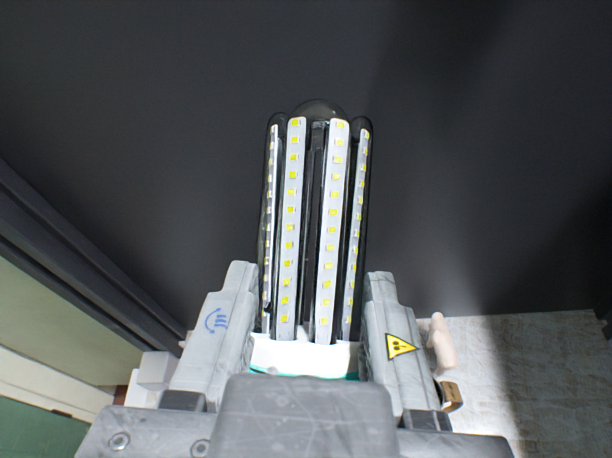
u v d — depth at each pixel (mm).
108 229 346
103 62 215
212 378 111
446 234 345
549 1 186
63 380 1085
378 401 70
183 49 209
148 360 486
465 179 288
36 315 764
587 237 346
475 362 456
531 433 406
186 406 100
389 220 330
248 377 73
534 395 426
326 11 192
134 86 228
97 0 188
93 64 216
